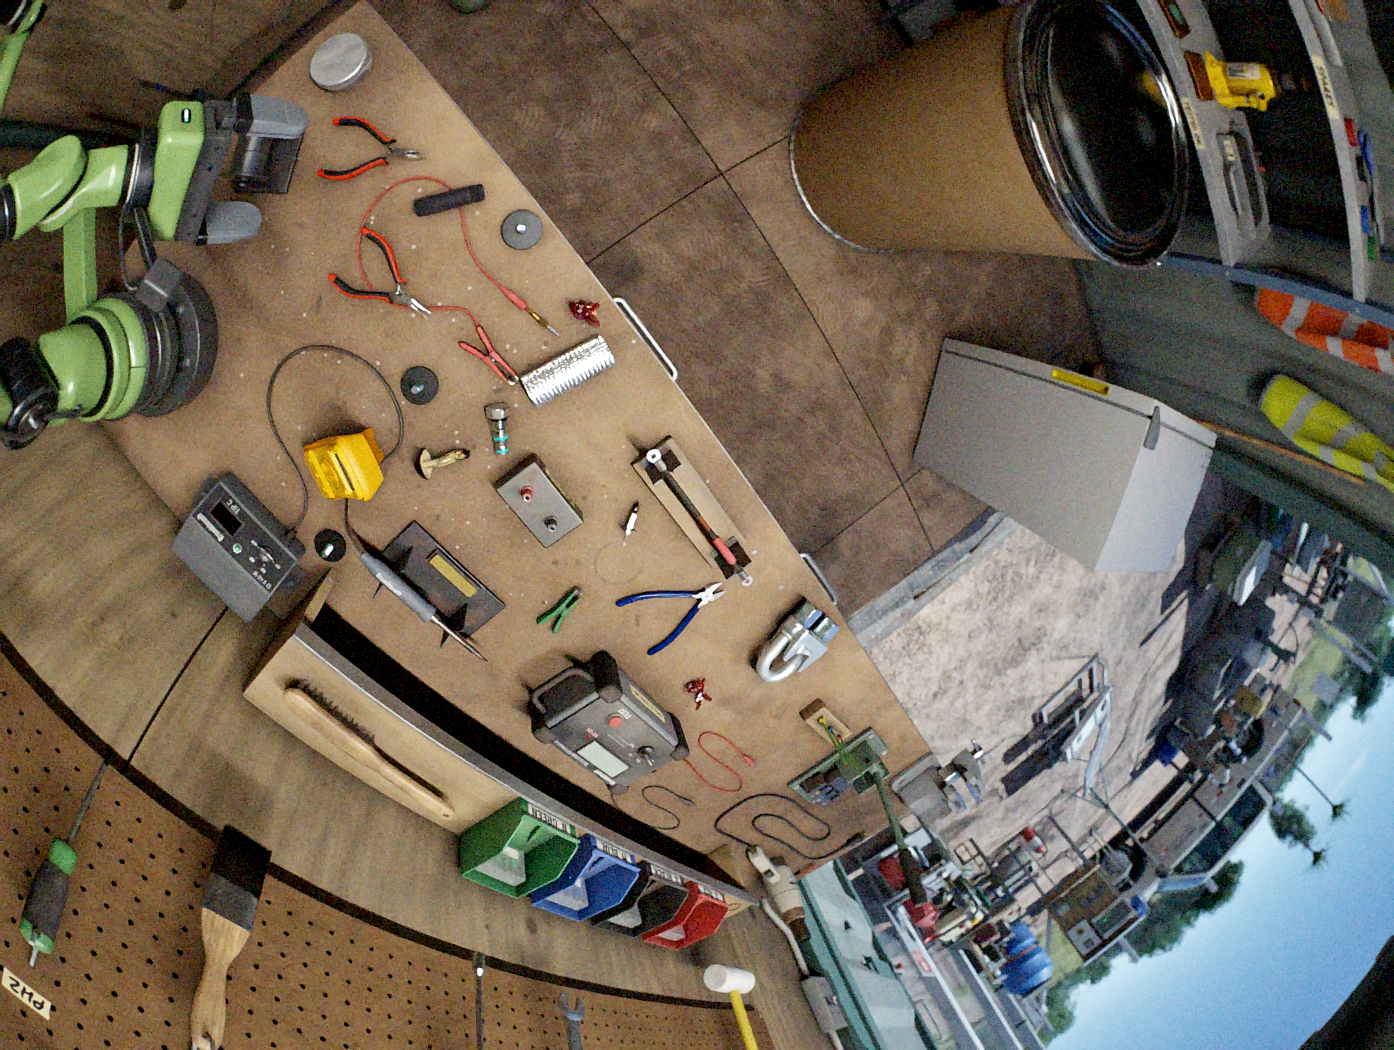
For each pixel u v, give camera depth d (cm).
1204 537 291.1
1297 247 71.9
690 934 86.0
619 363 61.5
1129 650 314.1
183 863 27.4
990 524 212.2
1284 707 523.0
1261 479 129.1
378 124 41.5
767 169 132.4
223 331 45.3
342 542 60.0
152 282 18.4
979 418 153.3
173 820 29.3
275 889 34.9
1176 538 121.5
